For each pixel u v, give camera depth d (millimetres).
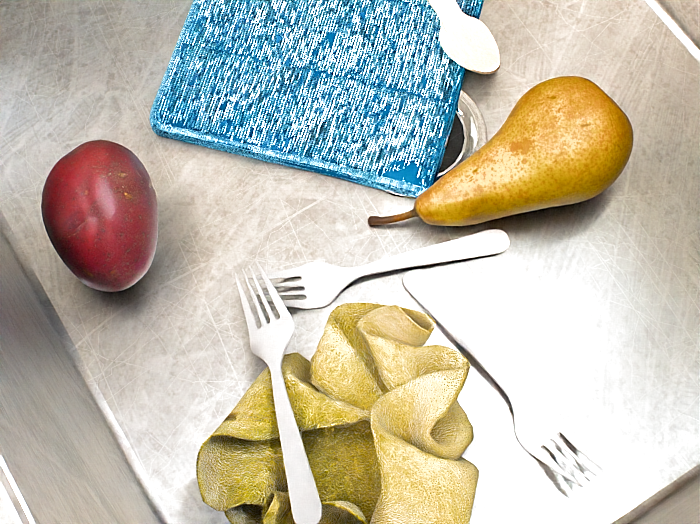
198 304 645
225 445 586
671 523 457
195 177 677
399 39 706
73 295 647
